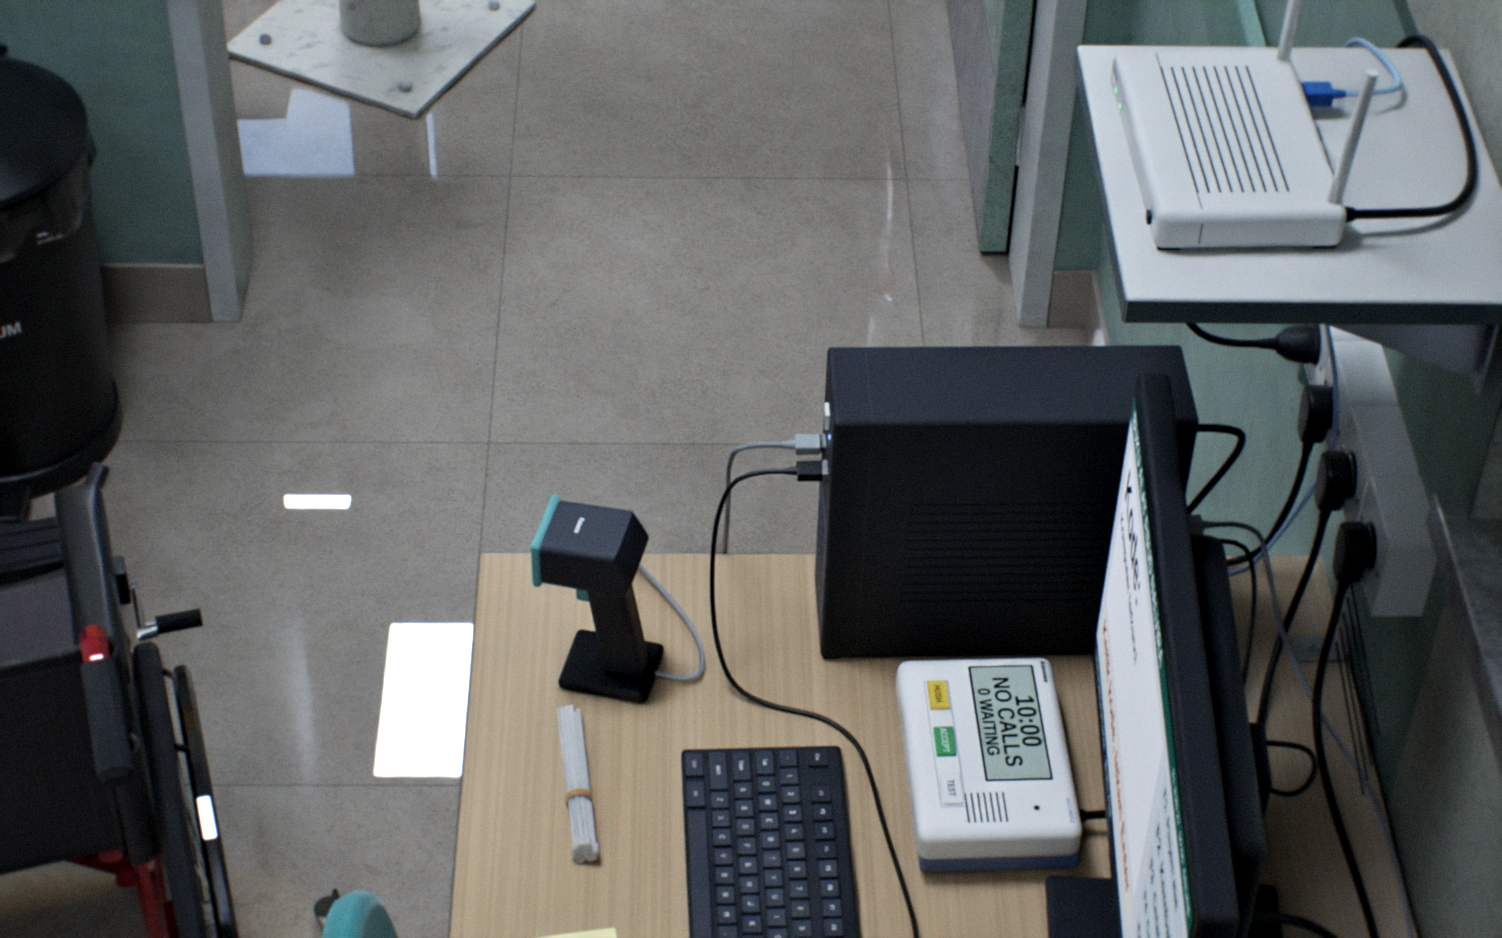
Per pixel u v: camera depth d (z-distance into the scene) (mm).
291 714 3211
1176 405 2114
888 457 2115
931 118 4162
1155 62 1915
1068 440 2110
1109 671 2027
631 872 2096
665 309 3798
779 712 2225
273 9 4320
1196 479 3003
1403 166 1883
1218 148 1838
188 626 2811
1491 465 1942
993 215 3858
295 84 4187
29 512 3458
